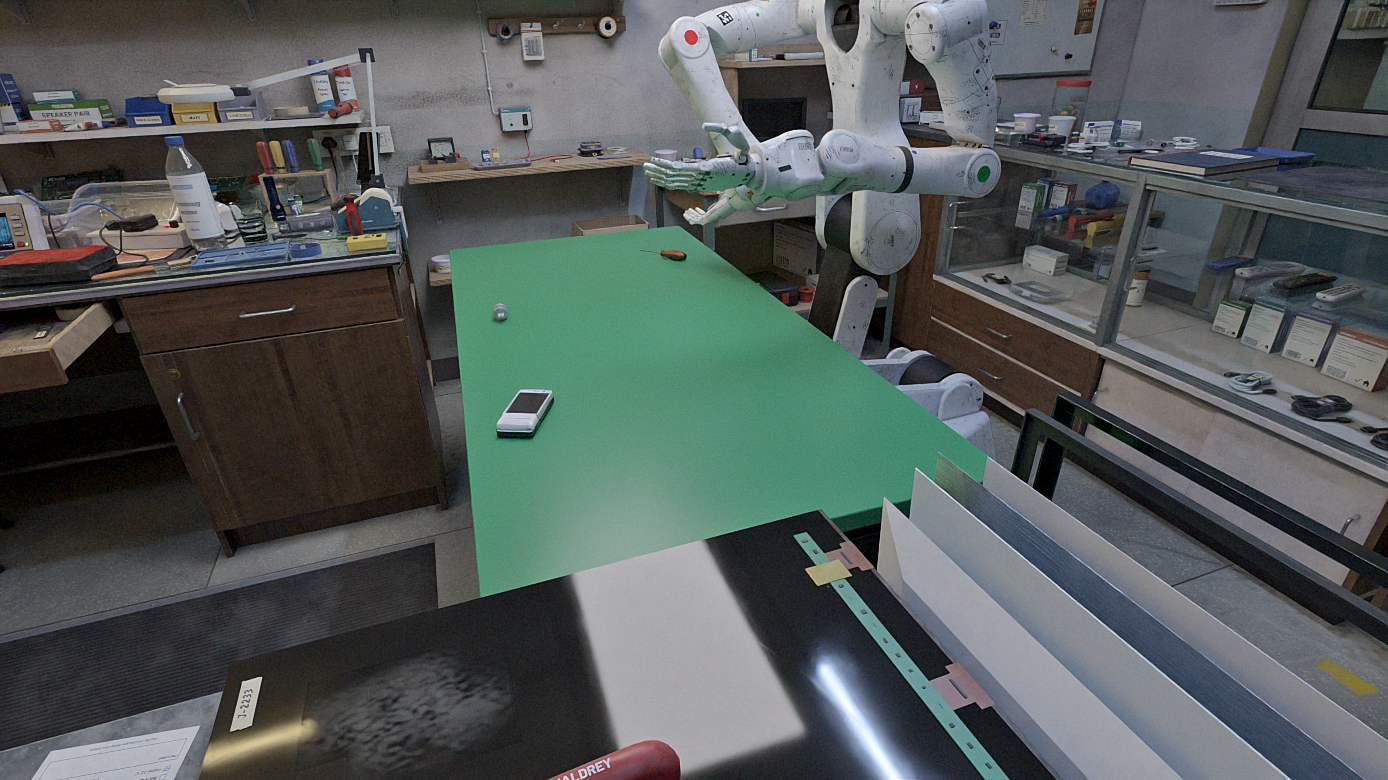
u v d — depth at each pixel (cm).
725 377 123.4
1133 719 53.6
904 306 287.4
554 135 263.4
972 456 98.8
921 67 304.3
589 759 48.6
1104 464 71.5
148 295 157.9
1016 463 82.5
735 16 145.6
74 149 216.2
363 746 49.9
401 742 50.1
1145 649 56.4
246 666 56.6
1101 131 227.4
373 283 173.5
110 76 211.9
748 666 55.4
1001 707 58.9
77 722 146.1
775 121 276.9
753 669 55.1
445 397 275.5
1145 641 56.2
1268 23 284.7
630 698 53.0
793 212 244.2
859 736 49.7
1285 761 47.4
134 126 202.0
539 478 96.5
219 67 220.1
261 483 184.6
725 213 168.3
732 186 115.6
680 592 62.9
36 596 180.5
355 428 187.2
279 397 177.0
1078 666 57.9
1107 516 199.2
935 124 259.6
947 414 174.5
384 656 57.2
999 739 49.2
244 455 180.0
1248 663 52.9
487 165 237.8
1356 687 146.5
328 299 171.4
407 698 53.5
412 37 234.6
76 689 153.7
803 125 278.9
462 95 247.1
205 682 154.6
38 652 163.4
